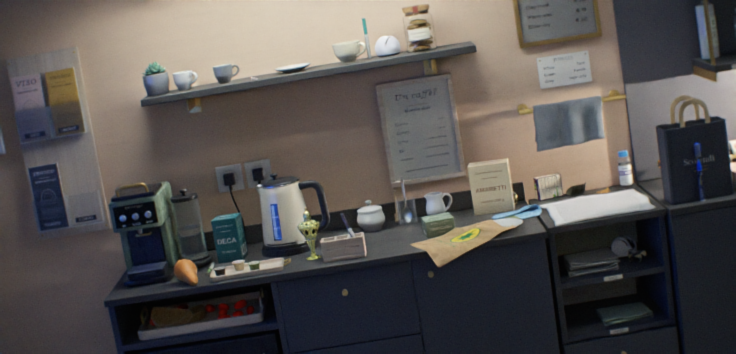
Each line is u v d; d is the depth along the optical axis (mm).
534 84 4102
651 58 4072
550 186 4103
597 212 3790
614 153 4145
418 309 3734
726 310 3749
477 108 4113
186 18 4048
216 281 3713
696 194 3733
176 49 4065
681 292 3737
